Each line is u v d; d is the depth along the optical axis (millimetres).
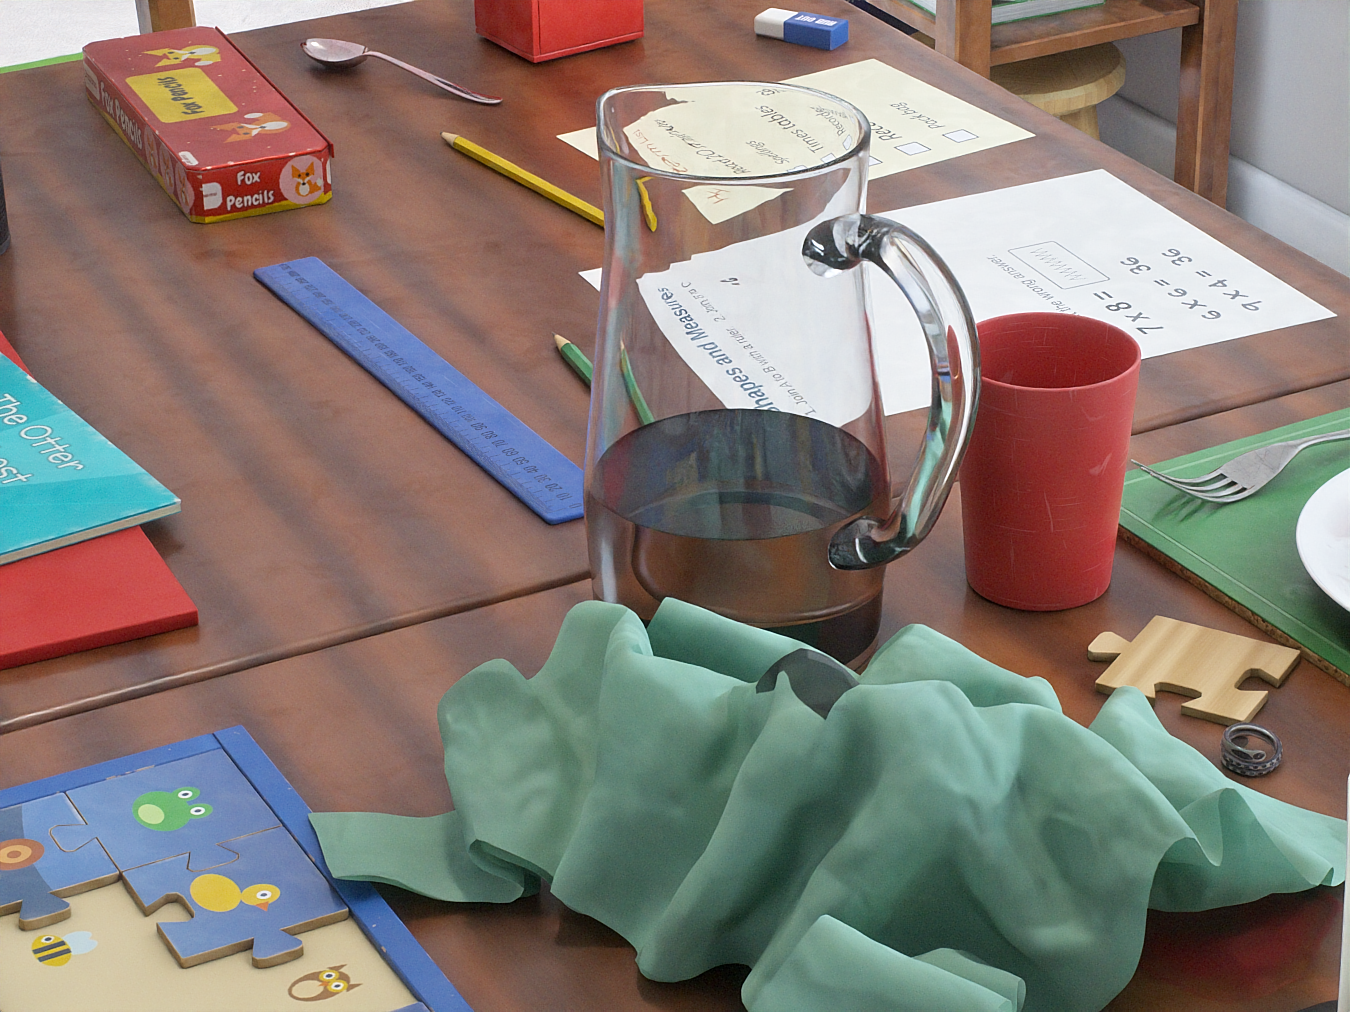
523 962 1137
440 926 1157
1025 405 1300
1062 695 1289
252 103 1790
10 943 1144
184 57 1856
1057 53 3562
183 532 1420
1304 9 3471
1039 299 1620
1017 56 3385
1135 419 1502
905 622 1341
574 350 1560
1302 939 1143
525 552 1399
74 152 1813
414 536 1413
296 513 1433
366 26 1990
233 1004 1110
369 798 1231
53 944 1143
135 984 1121
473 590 1370
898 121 1836
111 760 1240
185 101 1794
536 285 1646
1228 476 1432
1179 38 3677
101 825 1201
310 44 1938
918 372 1549
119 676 1313
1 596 1357
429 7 2019
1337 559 1342
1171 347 1569
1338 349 1565
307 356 1576
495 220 1721
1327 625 1322
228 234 1709
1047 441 1306
